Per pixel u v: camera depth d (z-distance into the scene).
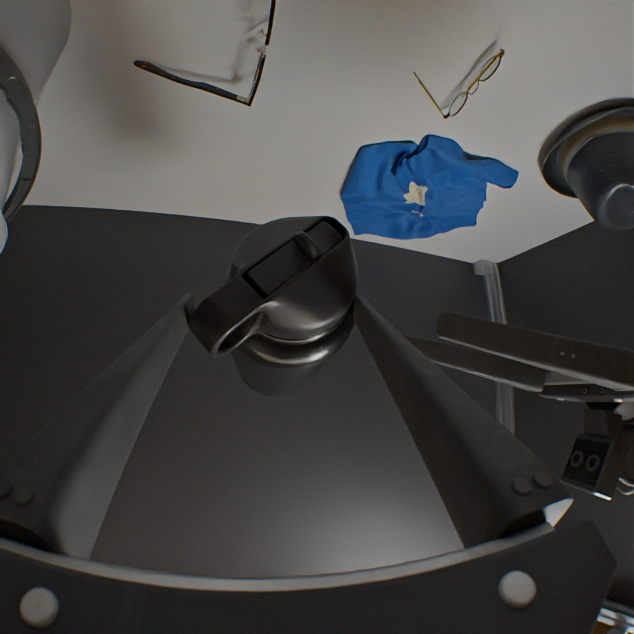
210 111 0.362
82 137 0.365
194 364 0.571
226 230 0.649
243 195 0.567
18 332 0.455
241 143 0.430
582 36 0.205
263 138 0.422
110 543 0.434
